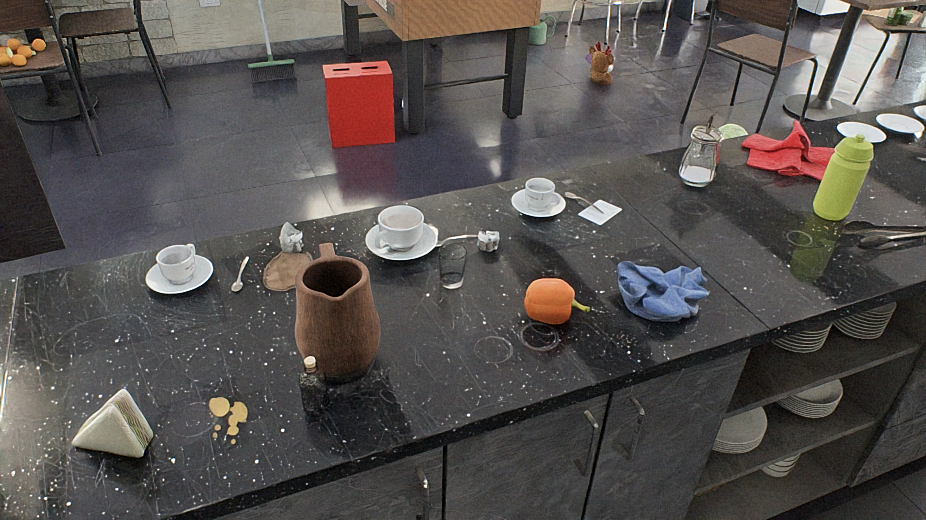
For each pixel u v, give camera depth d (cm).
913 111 195.6
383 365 111.5
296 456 97.0
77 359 110.8
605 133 387.7
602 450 126.2
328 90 346.6
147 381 107.5
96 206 315.7
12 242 263.5
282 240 132.9
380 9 364.3
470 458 111.4
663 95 431.9
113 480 93.2
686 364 116.6
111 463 95.3
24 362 110.0
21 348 112.5
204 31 442.9
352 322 100.7
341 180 339.6
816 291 129.6
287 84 430.5
